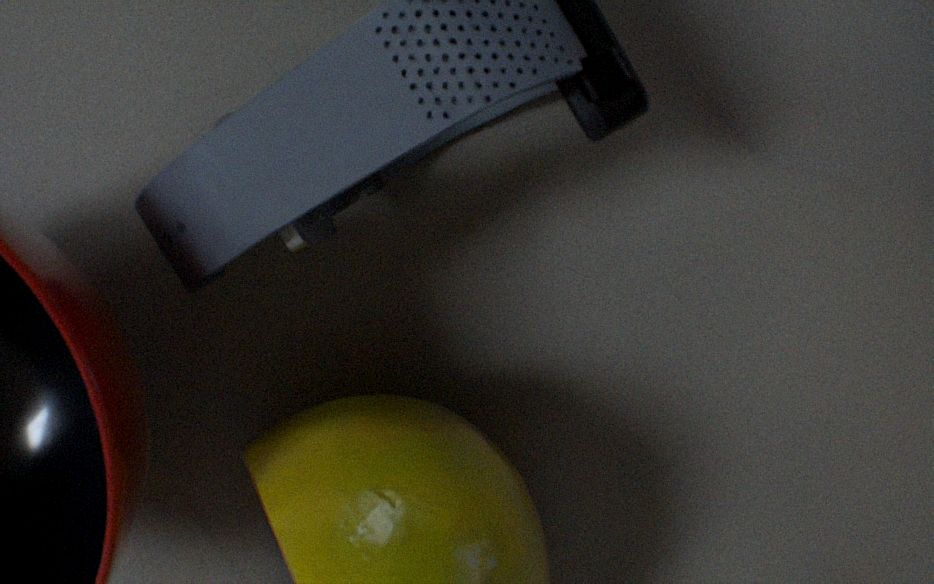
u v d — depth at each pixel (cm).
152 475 19.3
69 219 18.3
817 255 21.1
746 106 20.3
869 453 22.0
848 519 22.2
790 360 21.3
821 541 22.2
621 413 20.8
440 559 13.0
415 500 13.5
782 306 21.1
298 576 12.4
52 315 11.2
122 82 18.1
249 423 19.5
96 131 18.2
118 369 12.7
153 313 18.8
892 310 21.6
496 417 20.3
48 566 15.9
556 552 21.0
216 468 19.5
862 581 22.5
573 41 12.5
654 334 20.7
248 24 18.4
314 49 18.7
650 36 19.8
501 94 12.0
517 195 19.8
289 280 19.2
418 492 13.6
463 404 20.2
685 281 20.6
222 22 18.3
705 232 20.6
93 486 16.9
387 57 12.0
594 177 20.0
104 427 11.5
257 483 13.8
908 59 20.8
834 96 20.6
